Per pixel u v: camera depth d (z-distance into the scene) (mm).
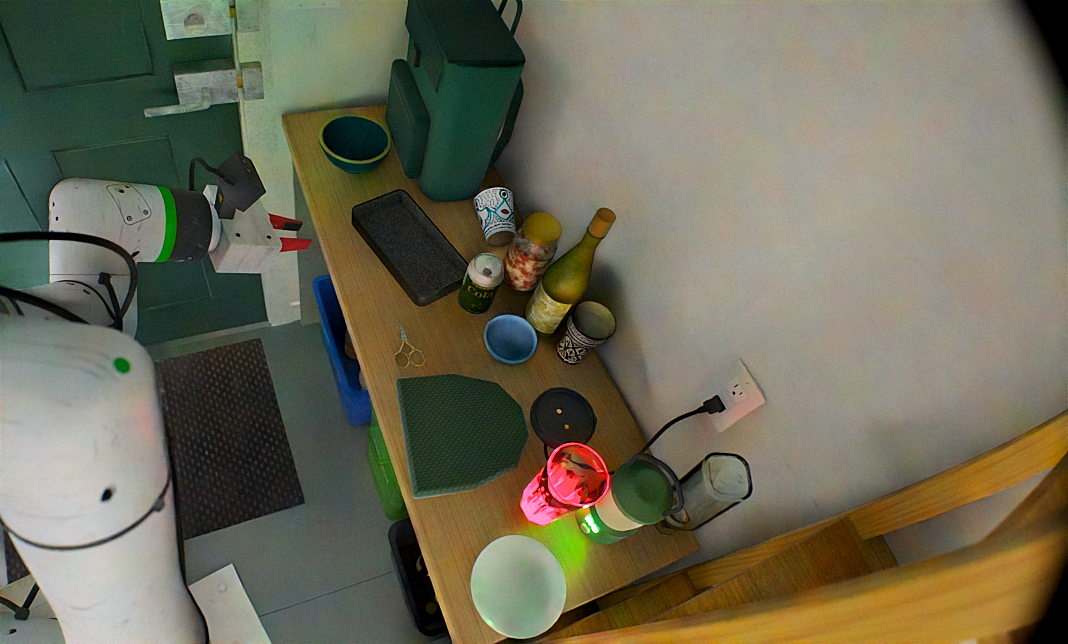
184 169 1331
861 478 645
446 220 1198
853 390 637
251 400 1841
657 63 813
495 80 975
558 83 1048
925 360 550
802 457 723
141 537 337
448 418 924
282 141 1368
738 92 697
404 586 1417
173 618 416
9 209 1224
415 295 1049
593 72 950
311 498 1720
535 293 1033
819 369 675
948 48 460
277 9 1086
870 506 588
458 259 1117
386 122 1326
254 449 1760
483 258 1006
